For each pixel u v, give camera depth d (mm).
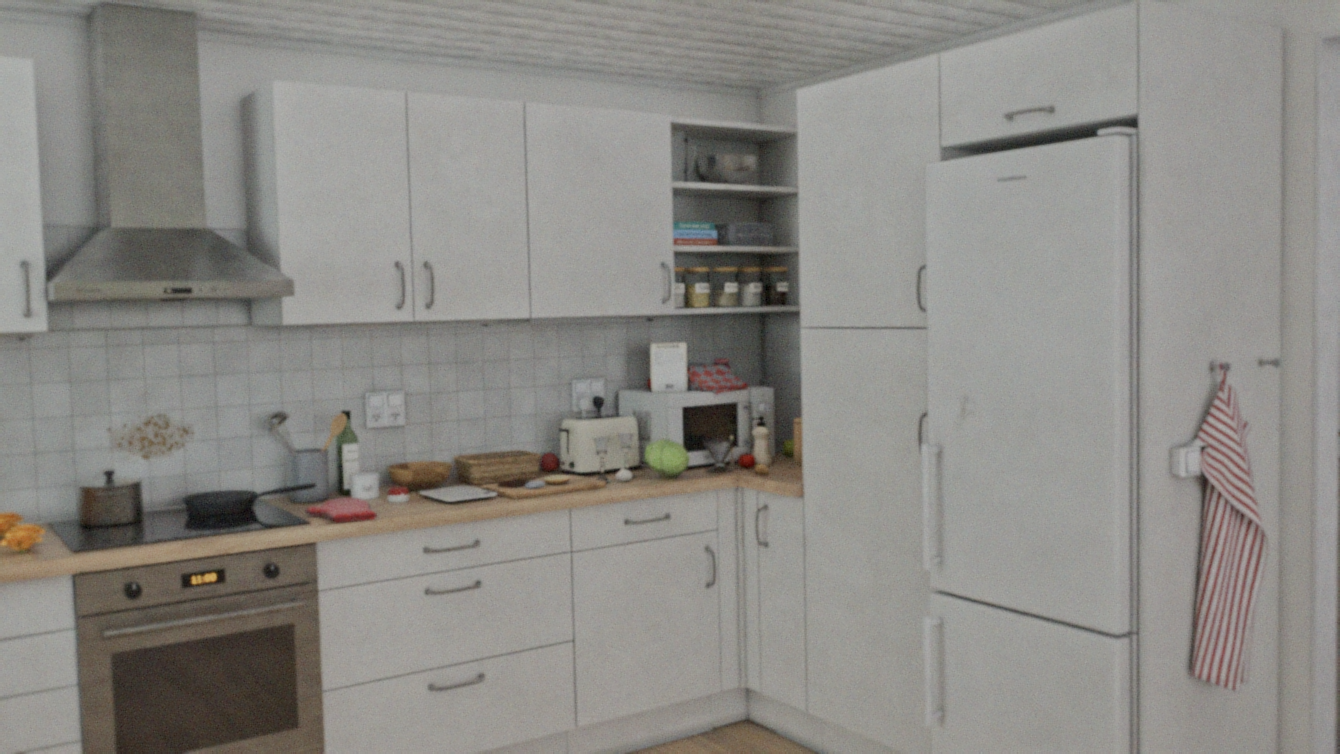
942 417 3151
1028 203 2880
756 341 4788
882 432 3446
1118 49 2732
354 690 3302
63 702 2890
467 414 4086
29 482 3340
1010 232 2930
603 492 3691
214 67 3588
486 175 3721
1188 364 2810
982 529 3055
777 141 4651
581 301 3930
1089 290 2747
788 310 4496
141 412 3498
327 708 3260
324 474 3630
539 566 3616
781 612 3885
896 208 3352
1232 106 2875
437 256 3638
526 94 4180
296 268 3398
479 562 3503
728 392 4222
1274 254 3004
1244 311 2936
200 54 3564
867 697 3559
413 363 3969
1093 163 2721
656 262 4091
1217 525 2817
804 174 3675
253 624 3118
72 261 3064
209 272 3168
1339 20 2878
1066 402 2817
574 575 3687
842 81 3510
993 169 2964
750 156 4403
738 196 4626
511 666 3574
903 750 3442
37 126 3328
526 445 4219
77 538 3074
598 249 3959
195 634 3037
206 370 3597
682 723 4020
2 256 2983
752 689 4040
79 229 3388
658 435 4164
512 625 3571
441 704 3450
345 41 3716
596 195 3947
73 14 3311
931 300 3162
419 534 3394
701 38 3791
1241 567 2831
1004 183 2938
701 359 4637
